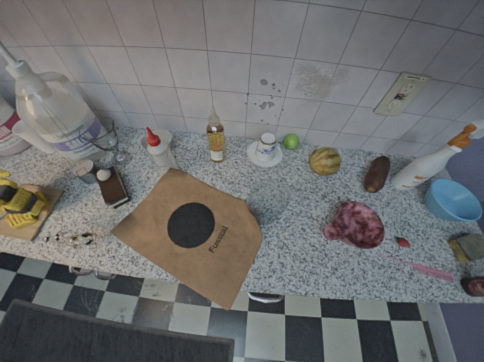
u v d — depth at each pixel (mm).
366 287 418
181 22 383
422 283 424
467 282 408
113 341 971
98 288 1118
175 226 478
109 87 536
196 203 518
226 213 505
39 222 452
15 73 360
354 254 460
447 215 478
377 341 1028
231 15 366
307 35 383
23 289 1073
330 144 658
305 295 406
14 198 379
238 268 430
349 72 439
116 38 417
